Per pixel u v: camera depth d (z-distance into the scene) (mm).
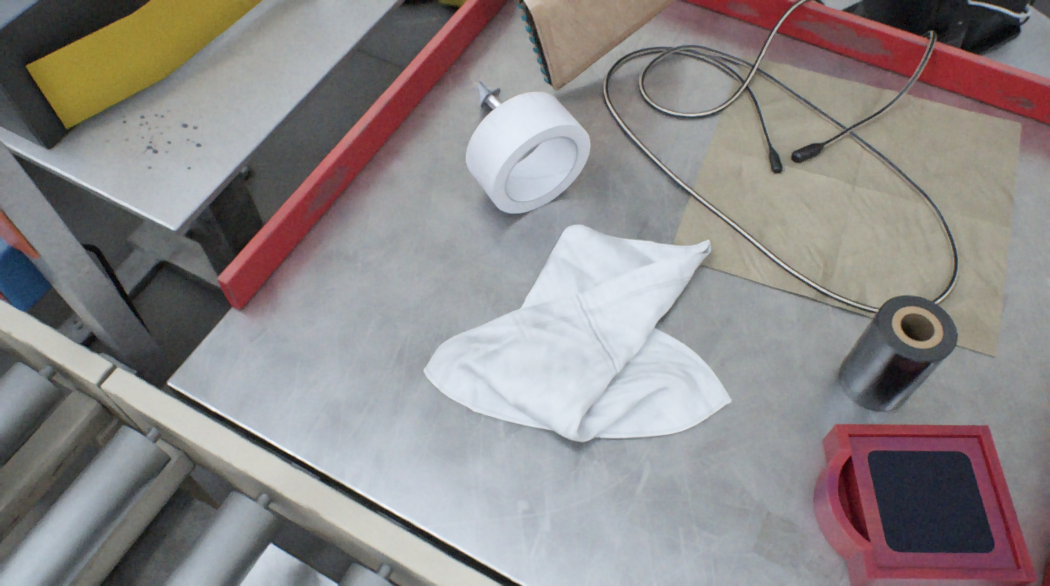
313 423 700
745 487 669
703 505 661
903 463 647
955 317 750
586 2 811
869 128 871
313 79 858
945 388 714
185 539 774
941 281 770
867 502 631
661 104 892
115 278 770
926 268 777
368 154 843
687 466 678
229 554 642
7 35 720
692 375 712
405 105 869
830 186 827
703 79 912
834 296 755
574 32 833
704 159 849
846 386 708
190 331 1572
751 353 733
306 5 919
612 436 690
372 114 824
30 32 738
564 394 676
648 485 670
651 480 672
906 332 672
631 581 630
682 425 694
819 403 707
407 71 856
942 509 627
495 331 731
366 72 1935
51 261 639
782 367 725
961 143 859
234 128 822
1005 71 852
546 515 658
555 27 811
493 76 916
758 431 694
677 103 893
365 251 793
